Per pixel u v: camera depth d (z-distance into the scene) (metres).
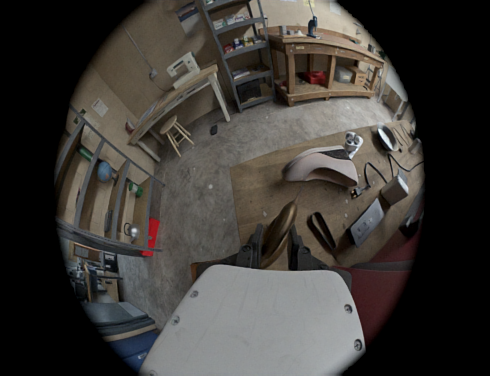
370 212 0.185
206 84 1.118
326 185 0.293
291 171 0.281
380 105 0.916
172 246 1.246
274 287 0.051
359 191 0.236
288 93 1.280
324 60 1.164
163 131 1.355
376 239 0.177
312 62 1.175
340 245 0.226
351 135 0.245
